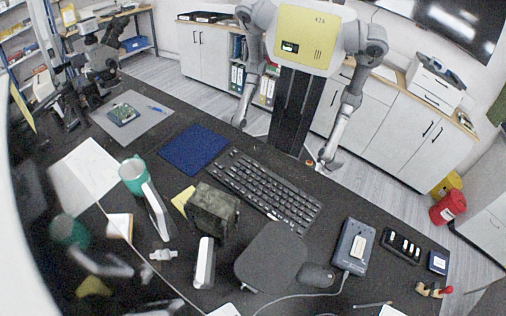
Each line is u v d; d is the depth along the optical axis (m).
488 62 0.633
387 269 0.416
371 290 0.383
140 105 0.854
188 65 2.282
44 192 0.102
